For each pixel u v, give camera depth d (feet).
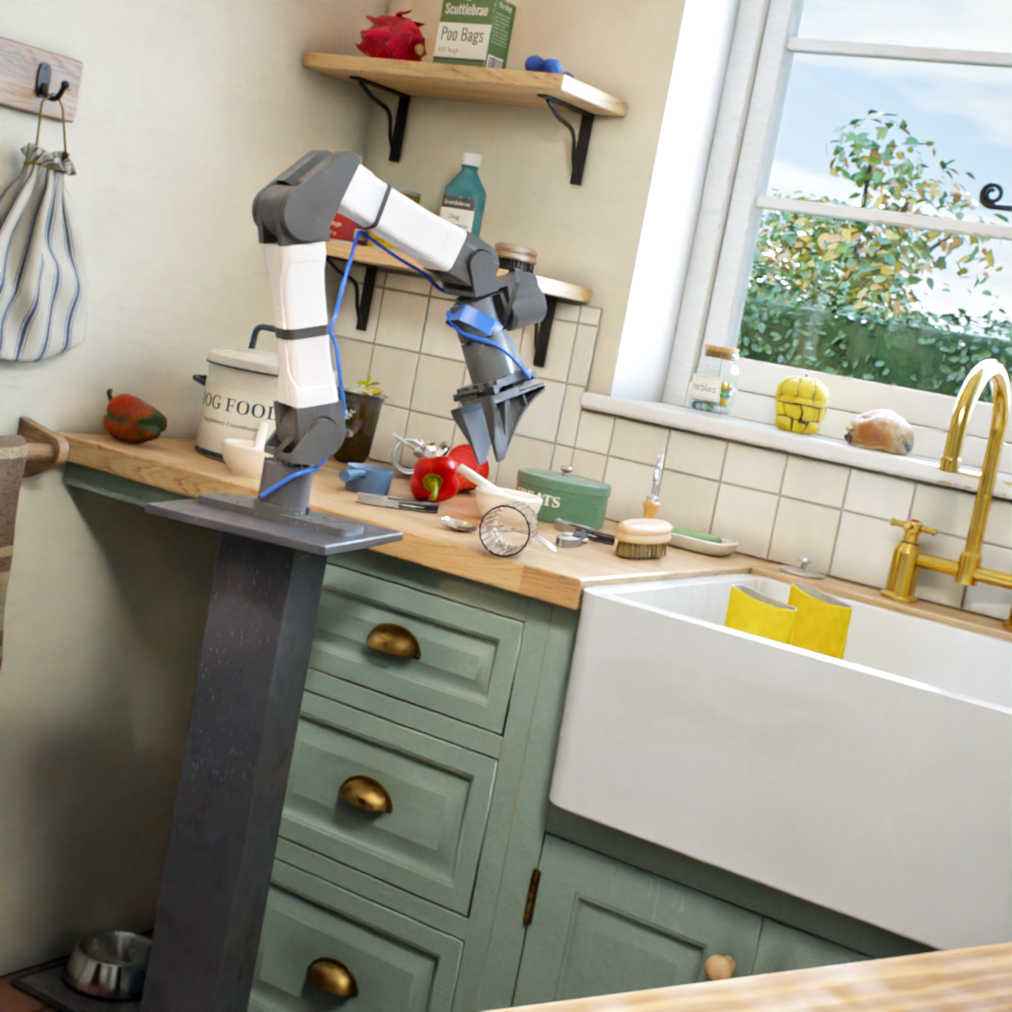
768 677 5.879
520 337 8.907
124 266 8.158
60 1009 8.196
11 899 8.416
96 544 8.396
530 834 6.590
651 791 6.136
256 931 6.617
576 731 6.315
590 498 8.013
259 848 6.471
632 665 6.181
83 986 8.378
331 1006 7.140
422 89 8.992
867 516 7.830
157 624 8.909
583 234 8.734
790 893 5.835
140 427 7.955
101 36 7.730
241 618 6.283
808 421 8.266
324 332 6.266
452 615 6.816
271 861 6.614
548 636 6.560
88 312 8.022
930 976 2.692
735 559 7.921
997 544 7.485
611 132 8.652
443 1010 6.806
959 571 7.378
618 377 8.658
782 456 8.063
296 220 6.040
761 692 5.893
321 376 6.286
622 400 8.486
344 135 9.371
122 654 8.727
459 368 9.121
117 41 7.818
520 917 6.609
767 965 6.024
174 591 8.968
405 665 6.976
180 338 8.597
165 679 9.057
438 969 6.824
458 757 6.787
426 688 6.882
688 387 9.056
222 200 8.645
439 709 6.844
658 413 8.354
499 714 6.681
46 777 8.444
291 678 6.423
